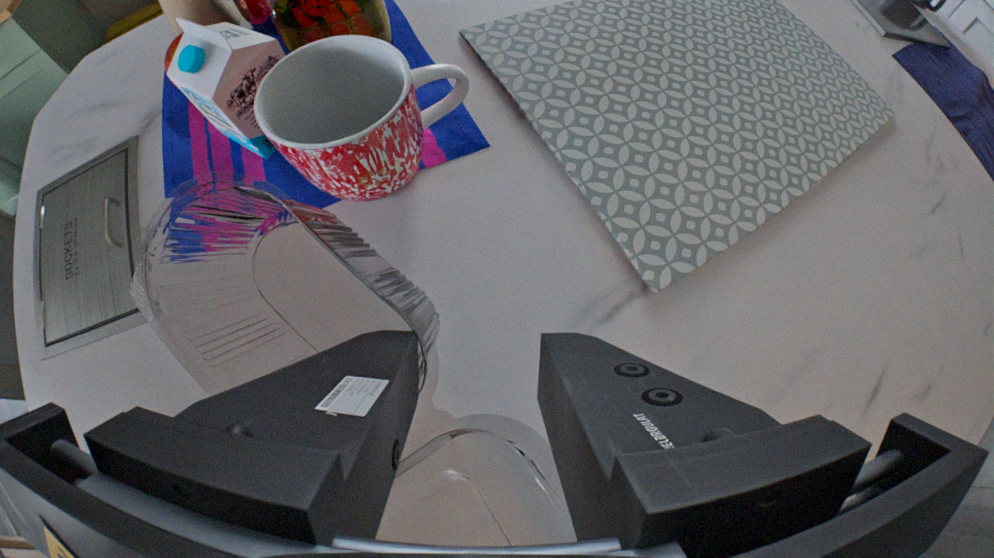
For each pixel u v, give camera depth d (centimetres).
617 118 29.4
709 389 6.7
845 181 27.4
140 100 32.0
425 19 36.1
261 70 23.5
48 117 31.5
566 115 29.5
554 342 10.3
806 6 40.5
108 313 21.5
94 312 21.3
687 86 31.2
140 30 38.1
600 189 26.4
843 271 23.4
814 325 21.6
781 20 37.2
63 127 30.6
